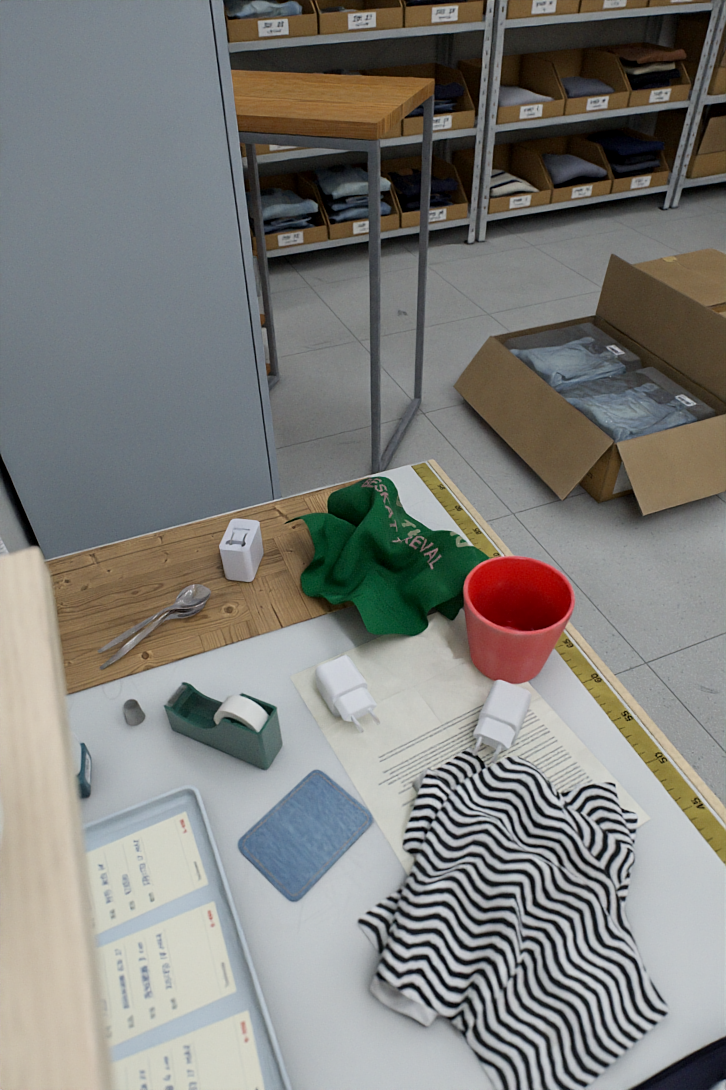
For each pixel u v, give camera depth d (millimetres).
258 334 1151
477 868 561
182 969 548
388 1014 528
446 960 541
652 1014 519
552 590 736
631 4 3282
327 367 2793
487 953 534
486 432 2441
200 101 921
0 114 852
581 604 1853
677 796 648
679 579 1912
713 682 1666
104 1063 204
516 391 2333
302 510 952
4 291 972
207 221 1014
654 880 594
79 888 235
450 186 3546
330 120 1612
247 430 1252
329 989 540
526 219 3974
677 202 4043
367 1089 495
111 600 838
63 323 1026
